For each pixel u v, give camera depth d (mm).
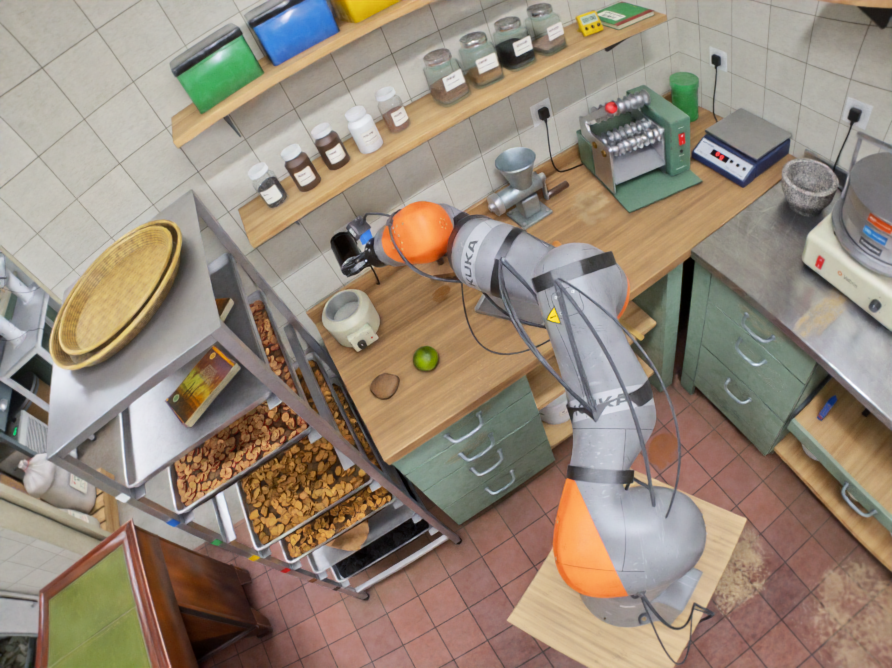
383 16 1013
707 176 1572
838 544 1459
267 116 1227
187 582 1658
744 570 1550
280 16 944
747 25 1338
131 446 1076
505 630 1716
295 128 1287
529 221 1678
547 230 1645
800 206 1310
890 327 1024
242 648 1931
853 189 992
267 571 2138
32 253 1092
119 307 990
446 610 1827
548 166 1768
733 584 1536
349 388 1516
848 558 1419
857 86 1127
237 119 1192
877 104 1106
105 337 879
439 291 1633
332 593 1996
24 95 877
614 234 1548
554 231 1633
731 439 1857
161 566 1580
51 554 1765
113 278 1082
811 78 1247
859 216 998
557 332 762
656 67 1718
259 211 1295
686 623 804
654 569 646
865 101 1131
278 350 1349
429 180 1601
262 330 1405
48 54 856
